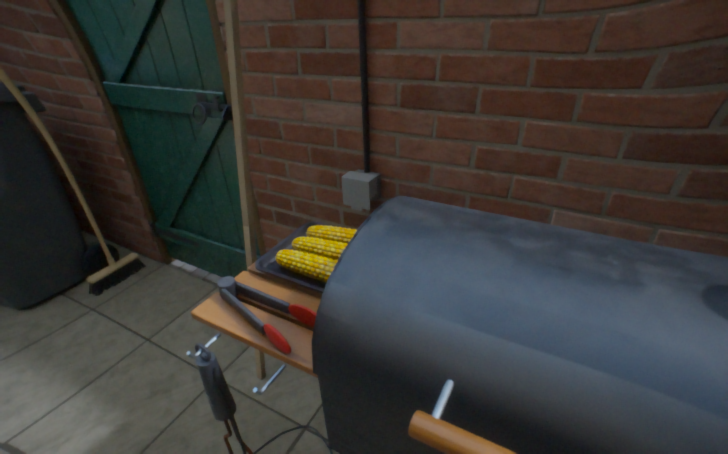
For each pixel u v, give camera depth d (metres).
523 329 0.437
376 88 1.109
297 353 0.621
